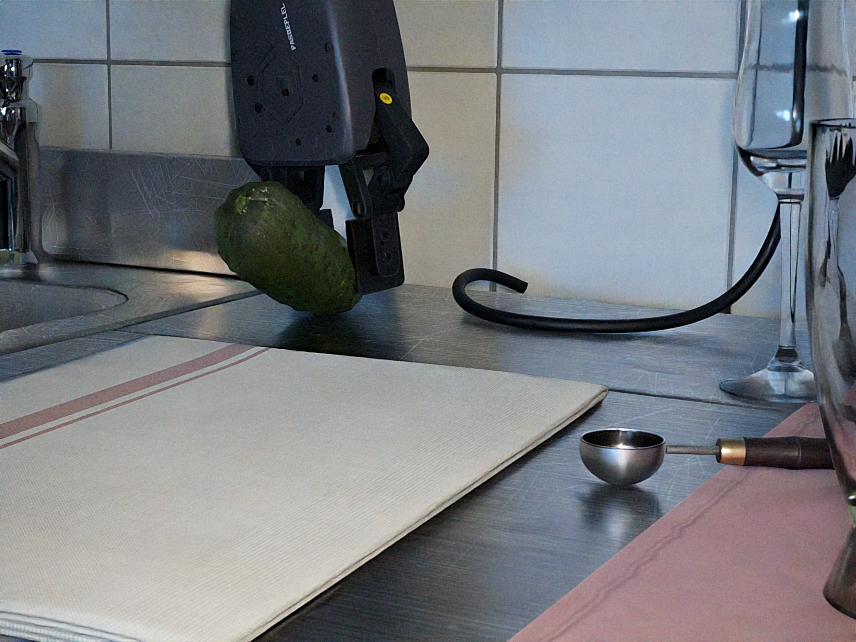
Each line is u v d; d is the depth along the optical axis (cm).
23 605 37.4
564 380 64.4
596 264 92.1
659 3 87.9
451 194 95.9
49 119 109.9
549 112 92.0
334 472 50.2
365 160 79.4
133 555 41.6
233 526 44.3
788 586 41.6
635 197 90.3
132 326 78.8
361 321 81.2
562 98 91.5
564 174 92.2
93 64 107.5
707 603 40.2
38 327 83.6
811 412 61.8
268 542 43.0
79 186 107.7
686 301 89.9
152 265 105.8
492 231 95.1
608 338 77.5
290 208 72.7
